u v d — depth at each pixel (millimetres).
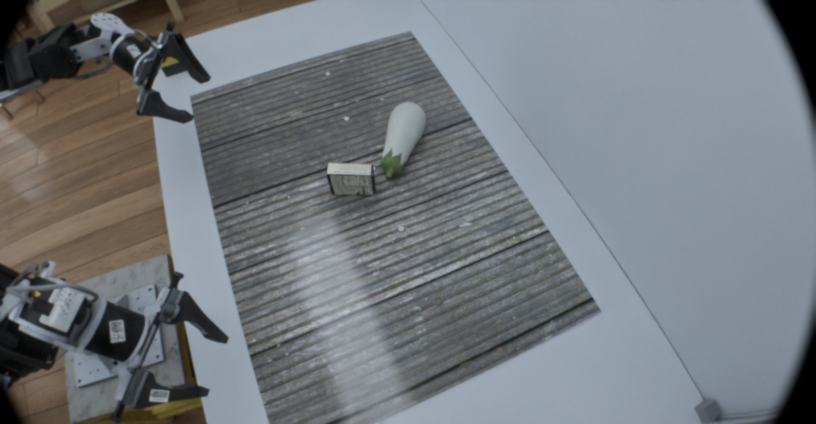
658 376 589
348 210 725
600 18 518
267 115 833
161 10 2198
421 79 887
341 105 848
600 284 664
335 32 970
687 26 401
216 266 674
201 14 2163
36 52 482
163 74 903
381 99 857
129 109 1810
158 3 2238
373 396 576
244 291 650
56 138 1730
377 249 689
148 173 1628
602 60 548
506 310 640
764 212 390
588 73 585
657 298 614
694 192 480
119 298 856
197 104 850
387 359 602
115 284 911
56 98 1864
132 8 2226
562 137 708
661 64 457
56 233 1487
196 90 875
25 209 1540
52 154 1683
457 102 855
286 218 716
